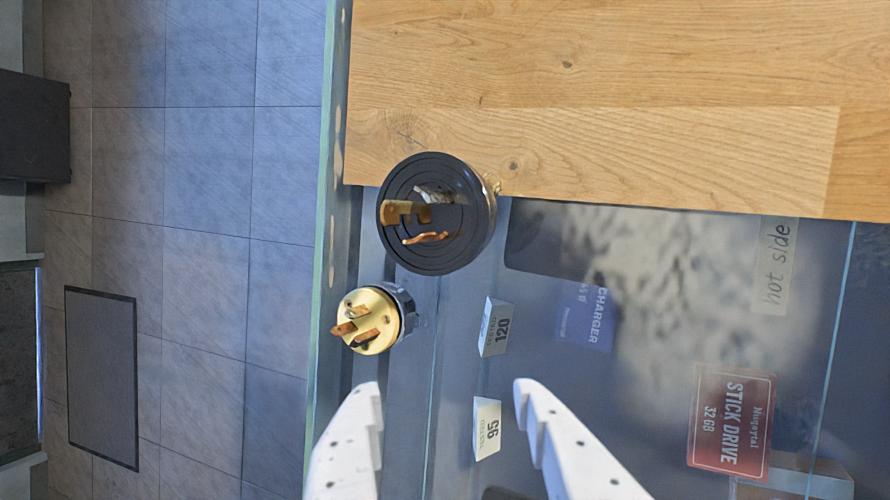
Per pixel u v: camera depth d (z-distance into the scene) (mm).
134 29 1761
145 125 1772
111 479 2013
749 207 202
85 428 2056
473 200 194
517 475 642
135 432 1917
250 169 1574
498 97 244
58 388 2131
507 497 438
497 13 241
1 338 2030
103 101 1863
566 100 230
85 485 2095
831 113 189
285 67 1485
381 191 212
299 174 1491
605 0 220
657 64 213
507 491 441
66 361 2085
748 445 353
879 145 183
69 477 2143
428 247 204
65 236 2030
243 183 1591
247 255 1605
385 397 312
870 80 183
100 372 1984
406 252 209
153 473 1893
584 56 225
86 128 1920
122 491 1987
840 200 190
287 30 1472
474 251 195
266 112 1529
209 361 1716
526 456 635
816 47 189
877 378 477
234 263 1632
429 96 260
